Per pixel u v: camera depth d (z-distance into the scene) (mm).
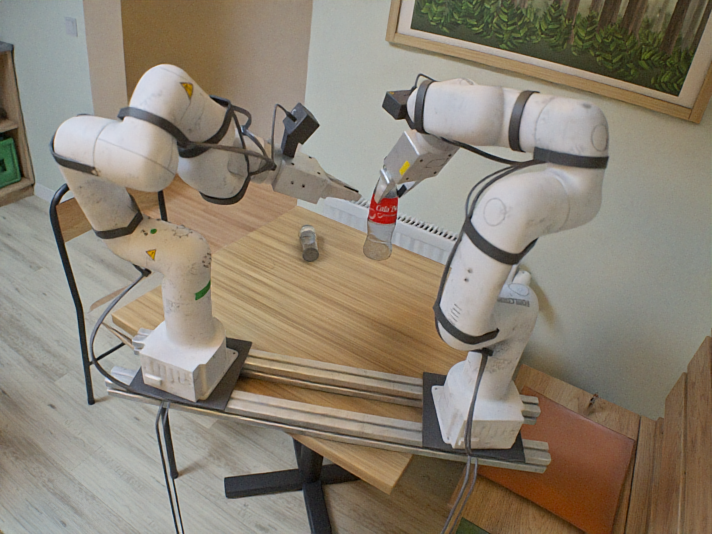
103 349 1965
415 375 1040
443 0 1317
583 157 592
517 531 1073
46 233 2586
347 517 1523
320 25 1539
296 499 1552
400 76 1485
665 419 1273
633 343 1473
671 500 992
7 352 1869
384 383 955
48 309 2108
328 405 946
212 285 1203
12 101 2575
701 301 1320
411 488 1636
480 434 823
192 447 1656
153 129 593
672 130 1187
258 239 1401
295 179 869
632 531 1093
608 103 1237
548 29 1222
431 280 1339
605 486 1150
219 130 714
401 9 1383
